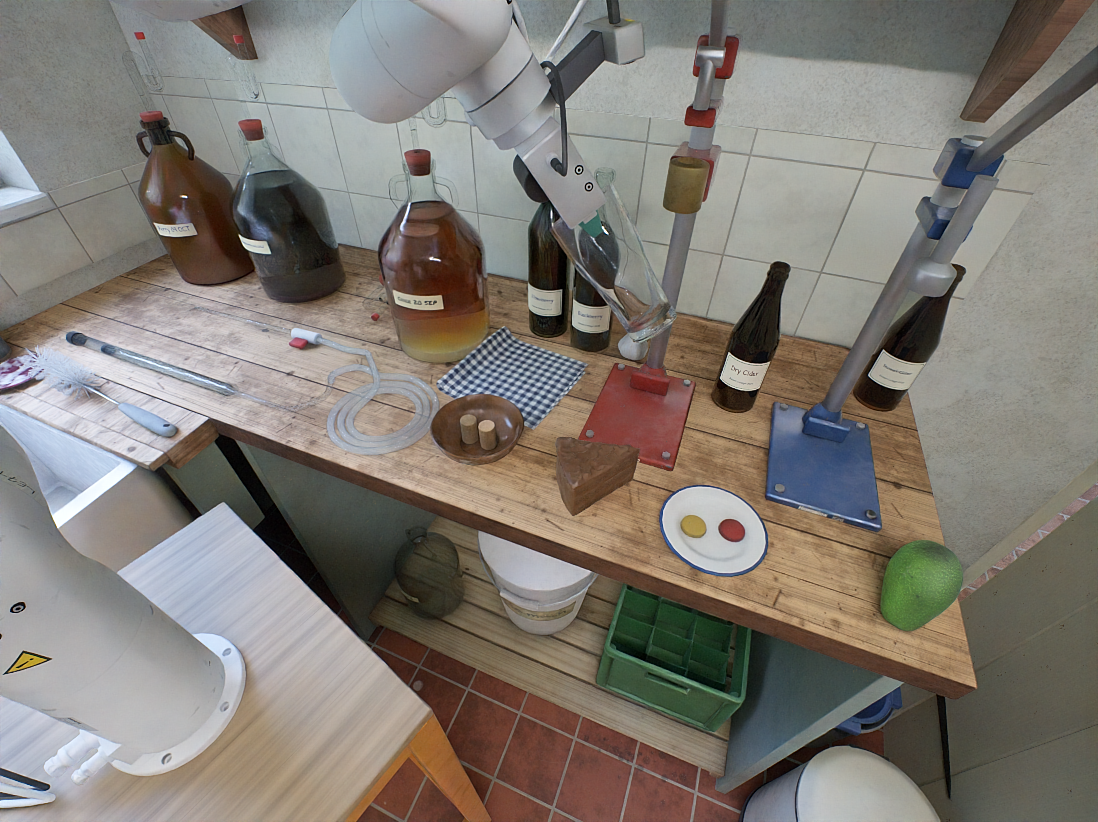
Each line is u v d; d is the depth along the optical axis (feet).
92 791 1.326
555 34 2.226
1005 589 3.064
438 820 3.480
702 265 2.646
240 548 1.916
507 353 2.765
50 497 2.982
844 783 2.663
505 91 1.278
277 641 1.652
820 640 1.640
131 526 2.262
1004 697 2.763
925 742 3.317
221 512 2.042
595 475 1.862
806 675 2.587
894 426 2.382
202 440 2.362
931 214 1.534
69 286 3.211
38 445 2.694
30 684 0.989
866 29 1.823
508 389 2.531
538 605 3.518
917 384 2.637
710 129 1.694
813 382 2.631
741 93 2.108
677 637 3.862
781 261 2.476
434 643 4.141
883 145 2.014
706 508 1.979
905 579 1.576
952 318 2.359
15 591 0.867
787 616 1.669
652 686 3.531
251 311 3.102
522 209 2.834
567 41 2.227
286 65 2.823
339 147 3.024
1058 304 2.147
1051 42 1.426
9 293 2.906
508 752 3.804
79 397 2.467
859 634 1.623
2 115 2.675
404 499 2.130
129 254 3.504
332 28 2.584
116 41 3.074
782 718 2.740
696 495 2.005
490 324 3.015
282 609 1.736
